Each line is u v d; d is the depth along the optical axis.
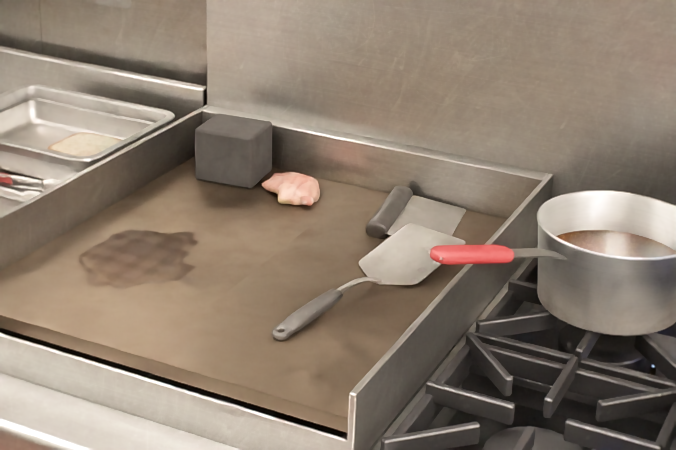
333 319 1.591
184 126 2.039
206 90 2.139
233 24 2.025
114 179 1.885
